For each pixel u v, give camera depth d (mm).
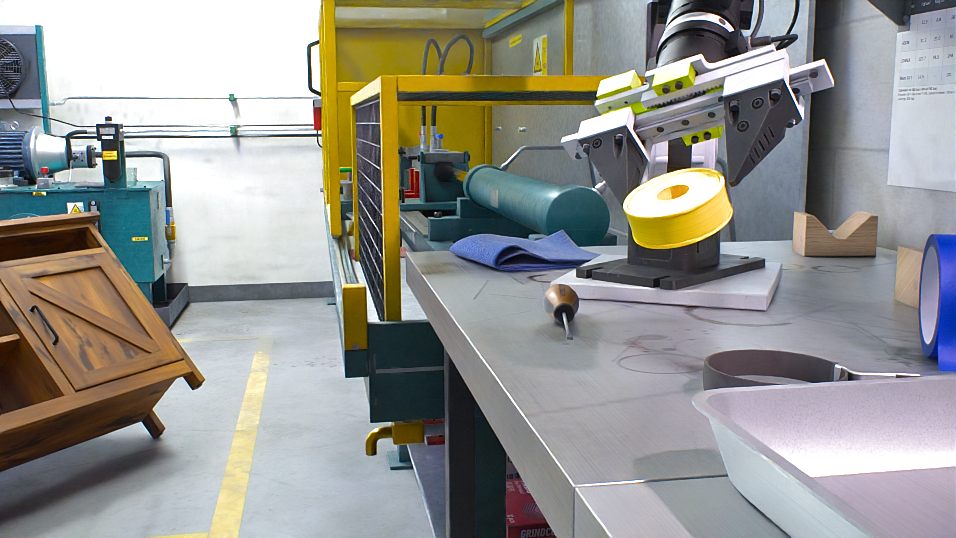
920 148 1303
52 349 2671
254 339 4528
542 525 1826
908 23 1319
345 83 2538
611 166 674
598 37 2542
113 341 2849
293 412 3379
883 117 1388
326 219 3383
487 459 1568
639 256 1036
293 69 5372
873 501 457
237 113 5356
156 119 5286
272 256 5515
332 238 2688
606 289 973
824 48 1541
